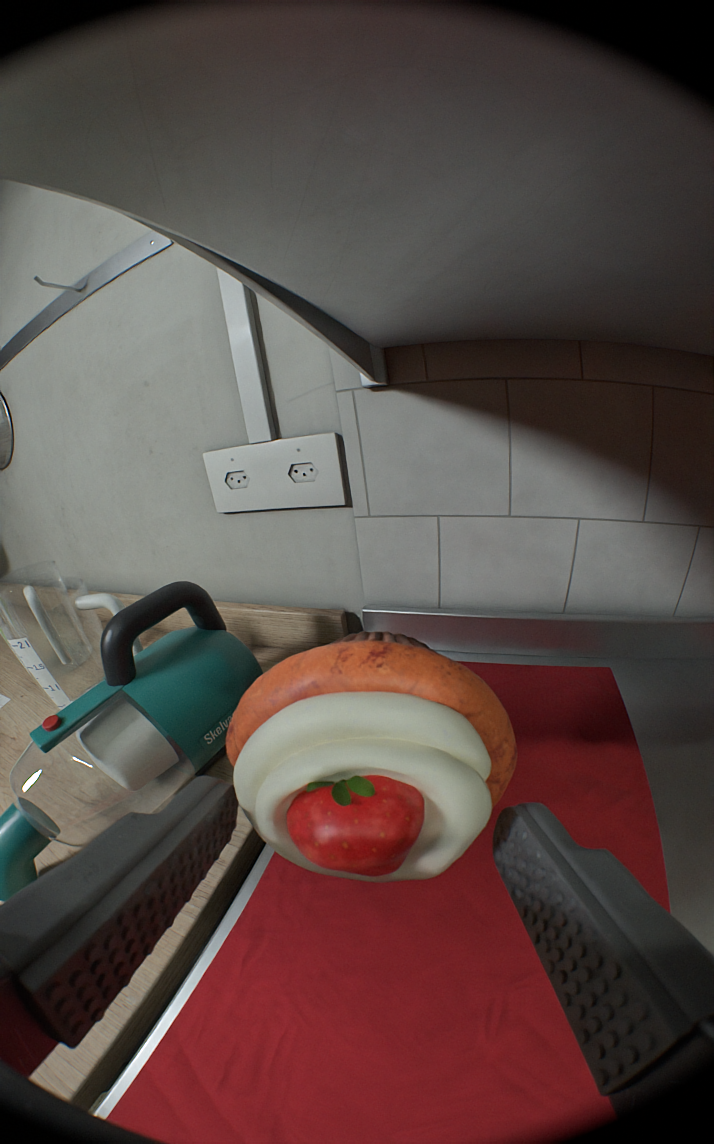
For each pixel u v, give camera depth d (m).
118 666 0.265
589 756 0.245
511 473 0.318
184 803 0.066
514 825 0.065
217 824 0.070
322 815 0.055
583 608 0.354
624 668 0.328
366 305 0.161
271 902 0.183
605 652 0.348
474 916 0.152
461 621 0.400
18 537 0.727
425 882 0.184
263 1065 0.068
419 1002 0.103
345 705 0.066
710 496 0.237
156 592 0.304
